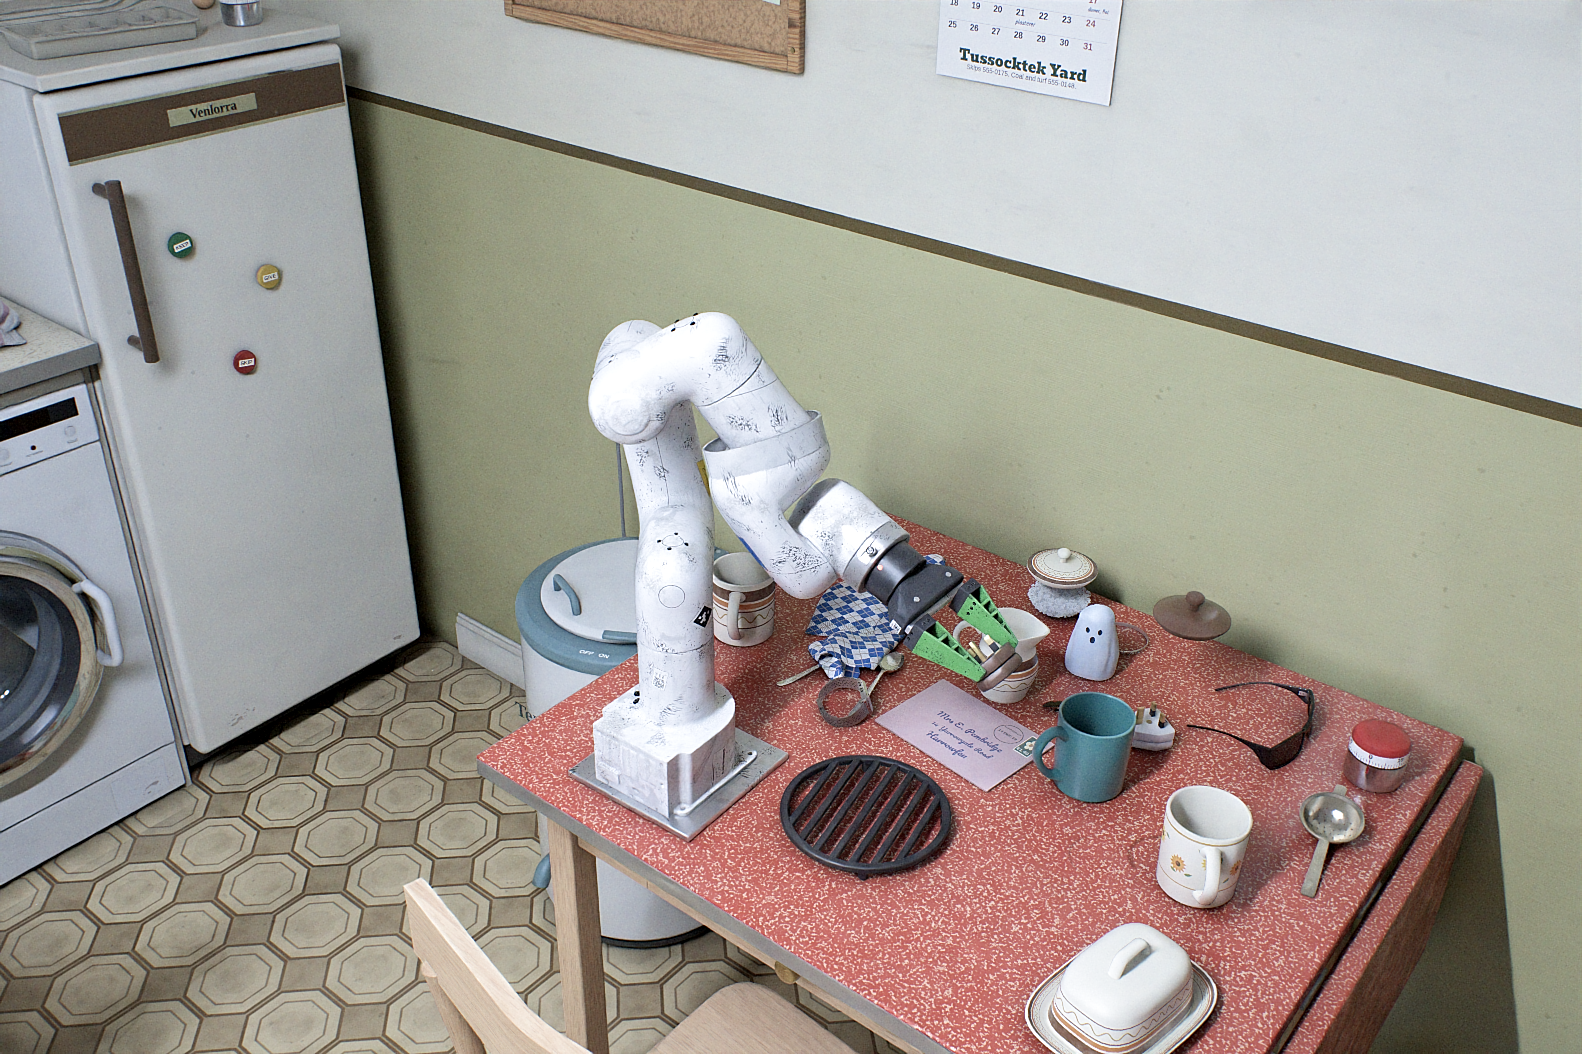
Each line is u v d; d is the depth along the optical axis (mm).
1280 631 1801
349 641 2797
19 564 2221
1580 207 1406
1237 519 1778
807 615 1862
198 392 2362
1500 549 1586
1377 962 1464
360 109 2573
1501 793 1698
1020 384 1904
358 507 2706
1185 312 1714
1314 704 1715
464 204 2492
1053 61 1691
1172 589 1878
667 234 2209
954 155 1831
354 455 2658
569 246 2362
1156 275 1719
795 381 2159
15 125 2109
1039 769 1543
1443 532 1619
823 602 1885
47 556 2263
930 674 1755
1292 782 1591
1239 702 1716
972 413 1973
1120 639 1826
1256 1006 1318
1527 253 1452
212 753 2718
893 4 1802
